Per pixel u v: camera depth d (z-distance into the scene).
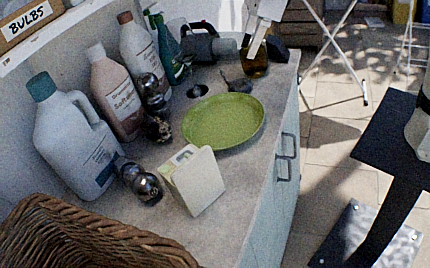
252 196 0.490
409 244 1.001
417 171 0.508
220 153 0.593
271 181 0.649
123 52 0.658
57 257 0.403
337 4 3.221
